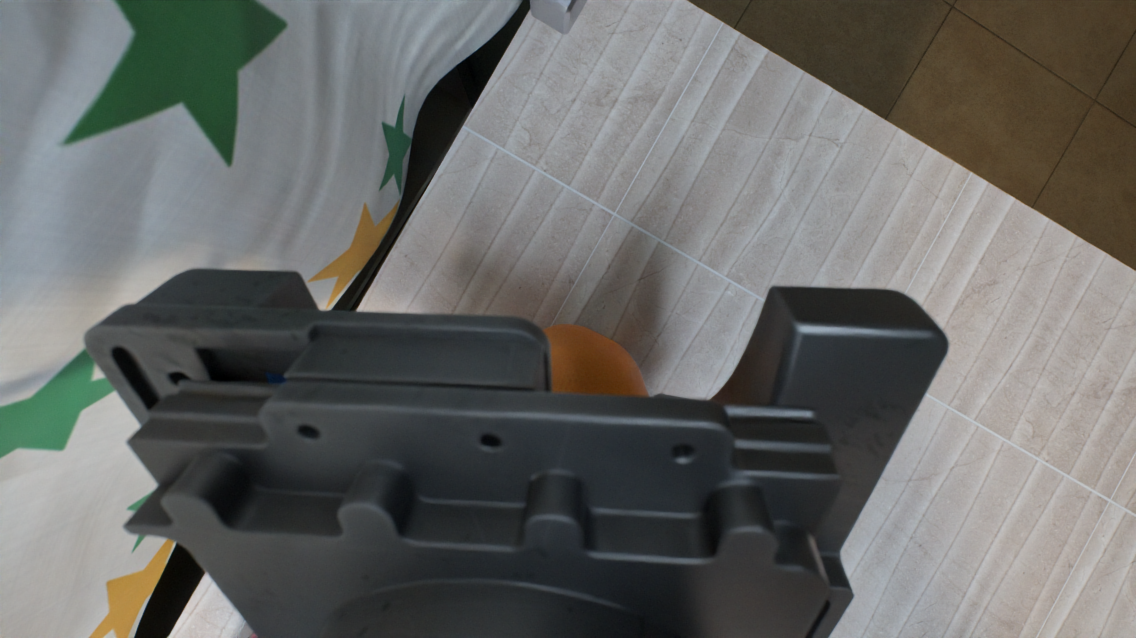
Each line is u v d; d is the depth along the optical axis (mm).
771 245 212
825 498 54
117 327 63
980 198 217
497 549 54
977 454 217
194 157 95
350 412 52
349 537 55
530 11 207
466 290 207
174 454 58
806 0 941
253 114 104
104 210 85
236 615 203
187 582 756
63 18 64
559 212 208
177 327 63
